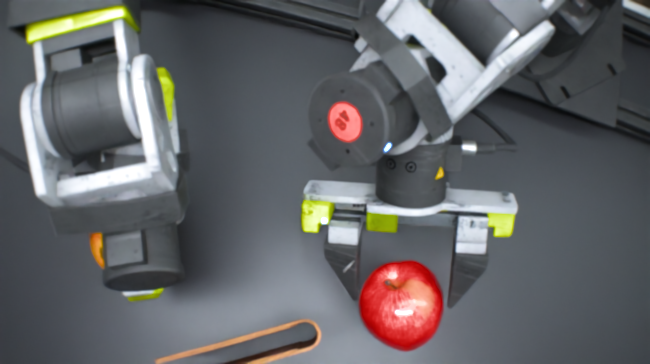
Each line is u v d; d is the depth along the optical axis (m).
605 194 0.588
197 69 0.628
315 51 0.632
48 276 0.572
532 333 0.552
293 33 0.638
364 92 0.300
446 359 0.548
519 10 0.294
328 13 0.616
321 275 0.571
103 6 0.289
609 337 0.548
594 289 0.562
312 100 0.324
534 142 0.603
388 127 0.299
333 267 0.429
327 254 0.421
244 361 0.439
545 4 0.294
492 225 0.402
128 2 0.298
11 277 0.571
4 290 0.568
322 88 0.316
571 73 0.575
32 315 0.561
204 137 0.608
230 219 0.586
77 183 0.314
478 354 0.548
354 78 0.300
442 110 0.306
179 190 0.332
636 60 0.630
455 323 0.557
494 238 0.577
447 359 0.548
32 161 0.293
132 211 0.322
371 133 0.306
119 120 0.294
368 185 0.429
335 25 0.608
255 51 0.633
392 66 0.294
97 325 0.559
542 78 0.403
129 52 0.308
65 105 0.287
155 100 0.307
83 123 0.291
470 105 0.314
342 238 0.415
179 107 0.617
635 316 0.553
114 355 0.551
